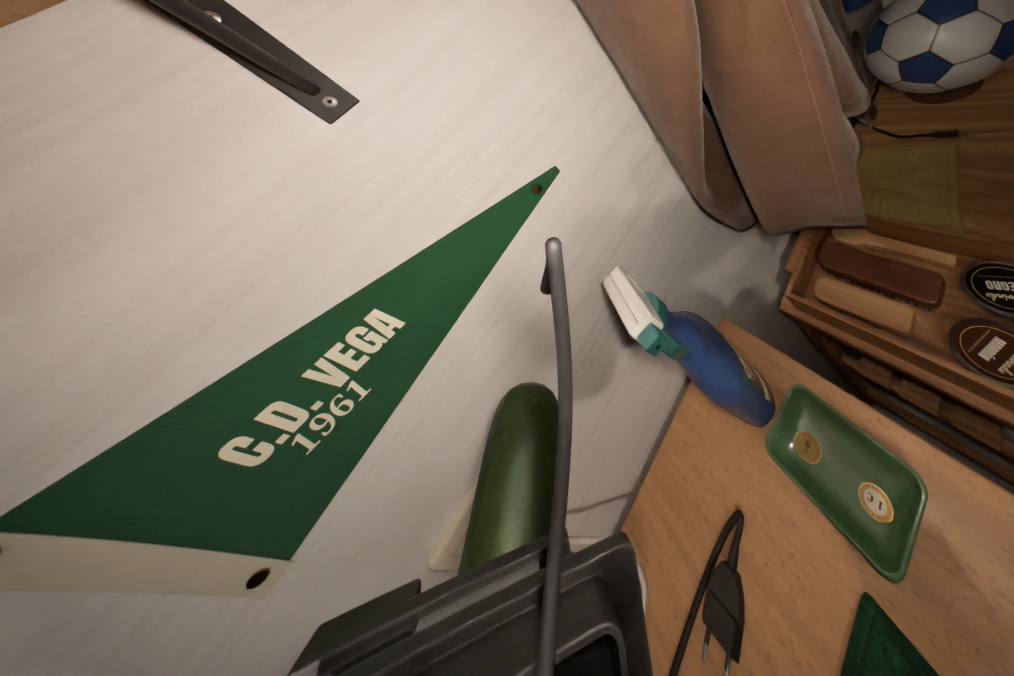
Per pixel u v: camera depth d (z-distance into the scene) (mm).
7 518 156
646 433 412
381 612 108
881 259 481
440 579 272
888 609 244
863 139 687
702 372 301
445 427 266
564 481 95
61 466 163
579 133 323
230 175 186
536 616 99
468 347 272
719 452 360
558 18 301
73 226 159
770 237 570
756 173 294
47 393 159
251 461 198
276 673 216
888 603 246
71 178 158
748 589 287
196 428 185
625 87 354
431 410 258
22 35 149
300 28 199
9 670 163
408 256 241
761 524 307
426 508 262
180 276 178
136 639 182
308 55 202
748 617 278
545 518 150
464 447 276
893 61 590
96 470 167
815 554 278
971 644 222
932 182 550
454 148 255
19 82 149
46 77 153
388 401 238
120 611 178
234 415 193
